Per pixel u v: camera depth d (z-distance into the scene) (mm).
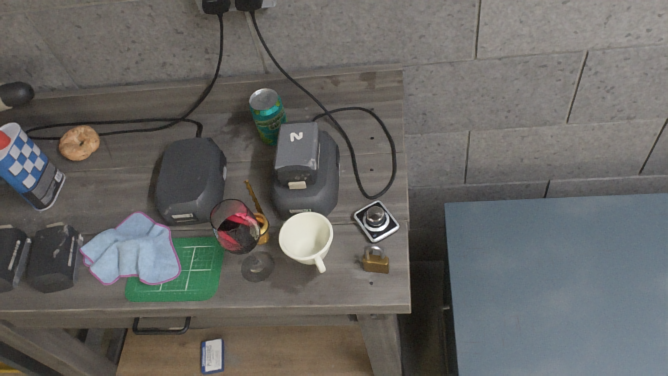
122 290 1009
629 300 1076
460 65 1149
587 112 1247
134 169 1185
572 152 1365
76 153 1199
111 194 1152
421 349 1703
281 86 1168
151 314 1000
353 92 1173
